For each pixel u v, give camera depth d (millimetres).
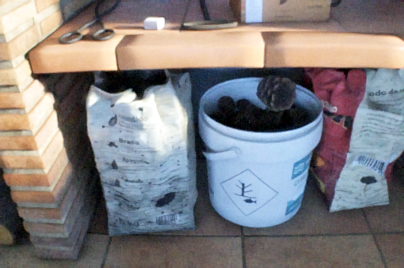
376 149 840
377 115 800
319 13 690
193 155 872
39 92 667
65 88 796
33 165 688
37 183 711
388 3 840
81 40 649
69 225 801
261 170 808
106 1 937
